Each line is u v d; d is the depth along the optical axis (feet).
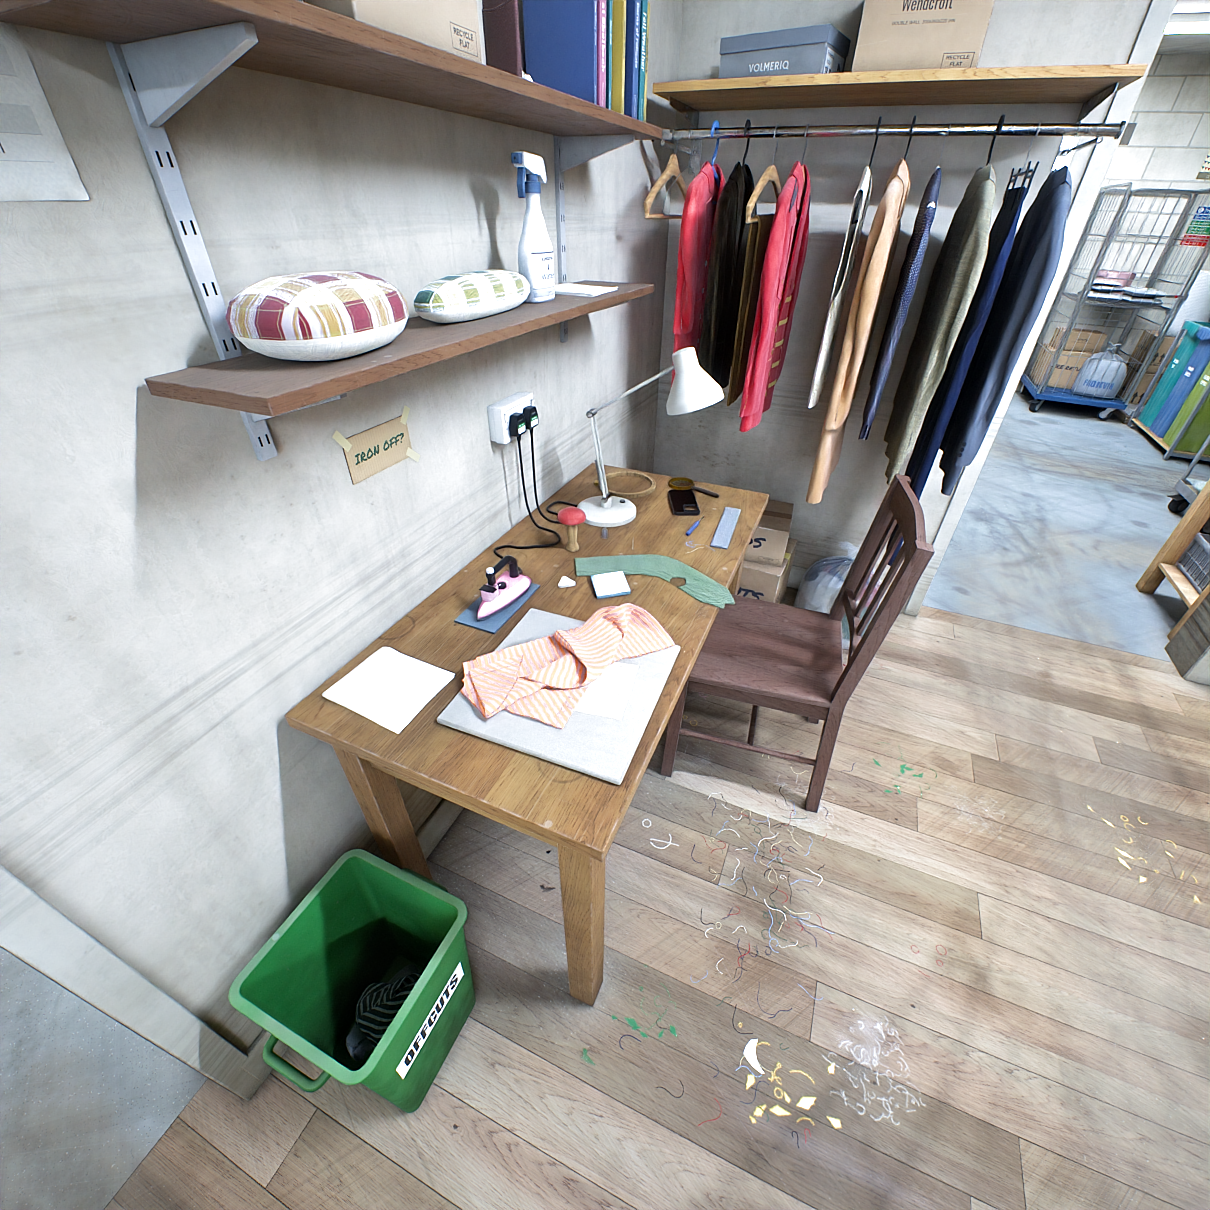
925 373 4.648
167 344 2.113
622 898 4.670
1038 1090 3.625
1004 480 12.148
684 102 5.351
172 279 2.070
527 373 4.535
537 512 5.049
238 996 2.867
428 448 3.660
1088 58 4.547
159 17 1.484
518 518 5.005
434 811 4.883
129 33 1.612
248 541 2.642
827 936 4.436
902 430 5.269
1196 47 12.573
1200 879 4.812
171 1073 3.641
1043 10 4.501
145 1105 3.500
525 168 3.251
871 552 4.915
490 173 3.524
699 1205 3.191
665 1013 3.992
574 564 4.325
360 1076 2.609
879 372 4.878
